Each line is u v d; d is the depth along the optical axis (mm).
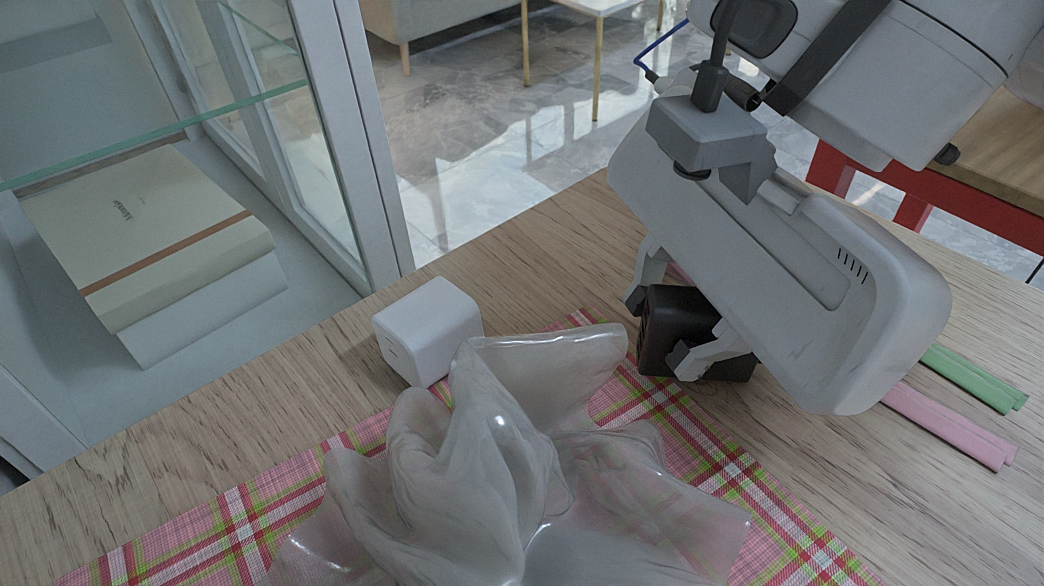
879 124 243
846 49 237
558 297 419
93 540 306
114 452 342
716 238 309
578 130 2286
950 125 248
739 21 254
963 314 397
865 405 267
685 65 2650
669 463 325
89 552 302
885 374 253
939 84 234
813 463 325
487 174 2095
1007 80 294
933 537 295
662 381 363
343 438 342
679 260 327
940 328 256
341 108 482
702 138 236
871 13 231
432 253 1807
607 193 504
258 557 295
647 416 346
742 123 247
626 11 3112
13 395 431
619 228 471
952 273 425
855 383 246
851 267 250
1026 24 229
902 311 232
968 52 228
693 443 333
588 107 2409
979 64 231
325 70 458
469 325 359
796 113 267
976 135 593
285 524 307
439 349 350
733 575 283
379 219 567
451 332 350
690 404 351
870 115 243
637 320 402
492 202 1979
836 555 288
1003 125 605
